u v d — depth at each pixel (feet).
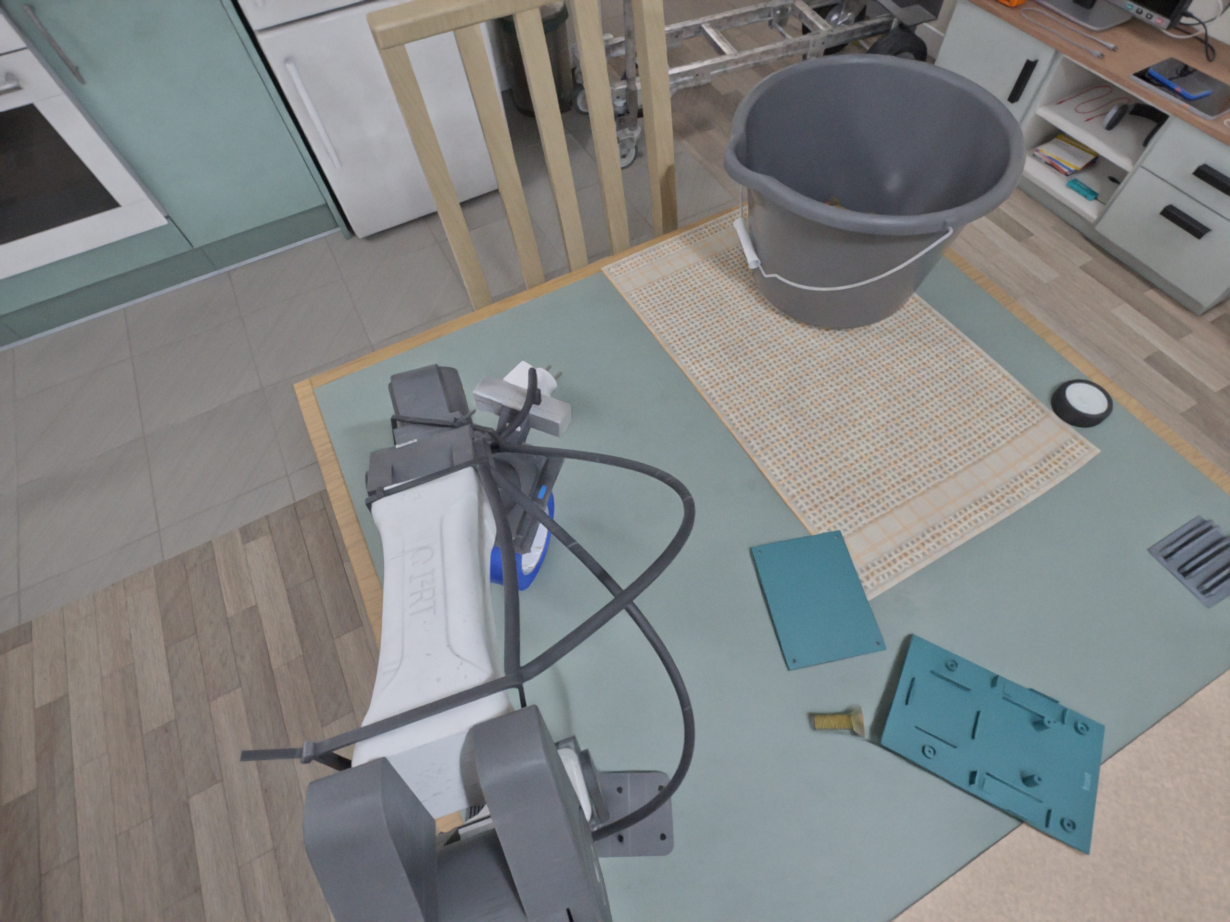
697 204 7.233
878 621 2.303
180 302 6.725
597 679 2.234
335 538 5.224
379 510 1.207
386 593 1.042
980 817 1.976
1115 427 2.689
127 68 5.110
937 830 1.962
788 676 2.215
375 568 2.483
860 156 3.082
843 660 2.236
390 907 0.757
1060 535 2.447
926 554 2.416
